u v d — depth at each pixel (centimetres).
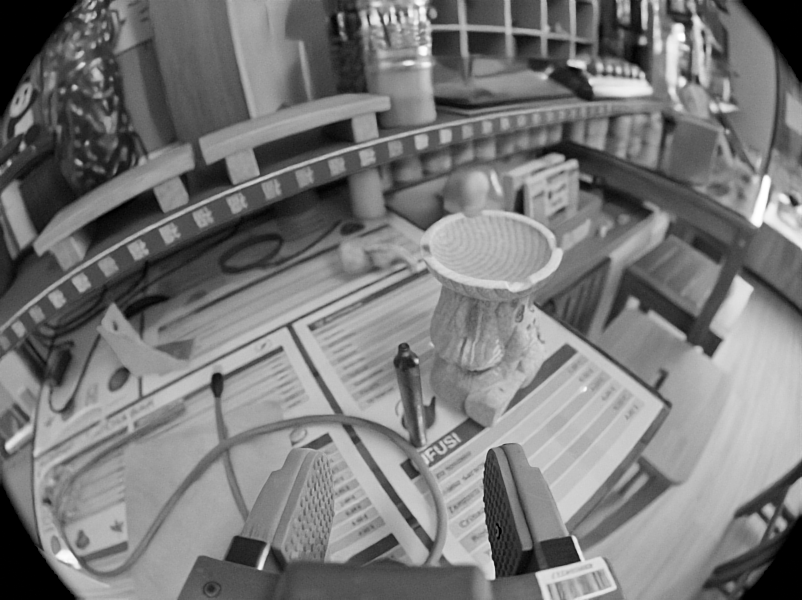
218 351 32.6
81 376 29.0
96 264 21.6
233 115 39.2
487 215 22.5
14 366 26.5
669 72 59.5
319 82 50.4
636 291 85.2
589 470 20.5
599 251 61.4
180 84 32.4
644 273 83.1
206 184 29.3
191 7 26.7
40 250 18.0
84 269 20.9
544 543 6.6
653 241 108.2
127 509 18.2
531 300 21.0
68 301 20.8
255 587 5.1
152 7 23.3
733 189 54.2
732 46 123.9
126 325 28.7
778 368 119.0
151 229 23.6
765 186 58.2
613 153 70.0
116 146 26.5
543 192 54.9
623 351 64.1
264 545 6.7
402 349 16.1
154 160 26.5
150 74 33.7
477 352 20.8
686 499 90.7
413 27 28.2
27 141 22.7
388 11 31.2
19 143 13.8
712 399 50.9
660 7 58.8
